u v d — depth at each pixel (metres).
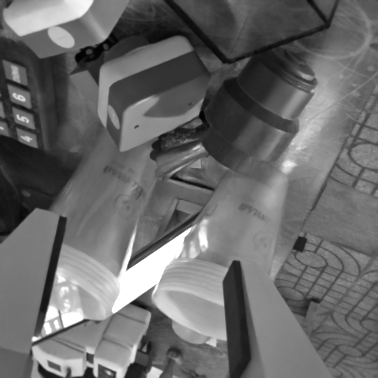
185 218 0.751
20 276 0.142
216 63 0.552
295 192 0.667
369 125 1.991
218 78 0.566
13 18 0.474
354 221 2.449
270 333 0.153
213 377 1.314
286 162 0.631
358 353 3.457
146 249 0.692
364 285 2.826
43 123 0.680
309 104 0.552
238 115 0.483
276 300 0.165
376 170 2.156
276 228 0.623
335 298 3.028
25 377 0.117
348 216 2.436
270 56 0.480
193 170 0.703
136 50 0.524
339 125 0.559
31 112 0.668
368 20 0.459
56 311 0.927
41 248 0.152
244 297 0.165
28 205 0.926
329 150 0.592
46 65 0.612
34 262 0.147
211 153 0.509
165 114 0.540
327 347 3.544
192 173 0.709
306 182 0.646
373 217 2.383
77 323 1.015
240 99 0.483
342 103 0.536
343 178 2.256
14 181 0.892
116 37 0.571
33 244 0.152
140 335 1.090
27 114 0.668
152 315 1.140
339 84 0.520
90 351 1.078
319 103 0.546
